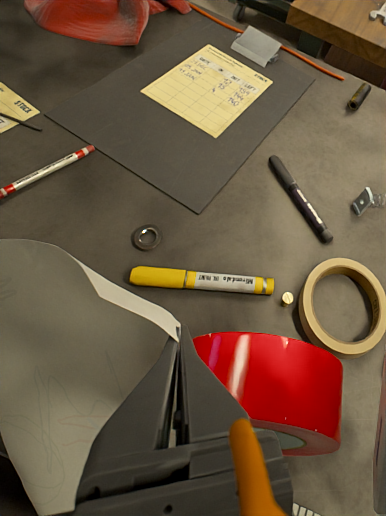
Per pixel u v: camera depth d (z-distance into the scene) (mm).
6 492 847
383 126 679
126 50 618
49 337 265
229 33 721
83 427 264
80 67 568
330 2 877
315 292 450
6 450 299
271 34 2269
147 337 240
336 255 489
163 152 511
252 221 486
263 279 428
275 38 2254
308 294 427
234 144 554
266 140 580
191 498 118
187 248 440
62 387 266
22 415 271
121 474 123
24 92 513
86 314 250
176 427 158
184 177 496
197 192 487
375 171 603
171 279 400
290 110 637
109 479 122
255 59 687
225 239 461
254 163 546
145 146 509
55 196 436
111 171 475
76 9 617
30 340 270
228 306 413
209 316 401
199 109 576
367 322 445
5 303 275
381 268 495
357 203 540
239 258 450
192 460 129
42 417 268
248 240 468
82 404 264
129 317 236
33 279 258
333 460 353
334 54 1937
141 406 149
